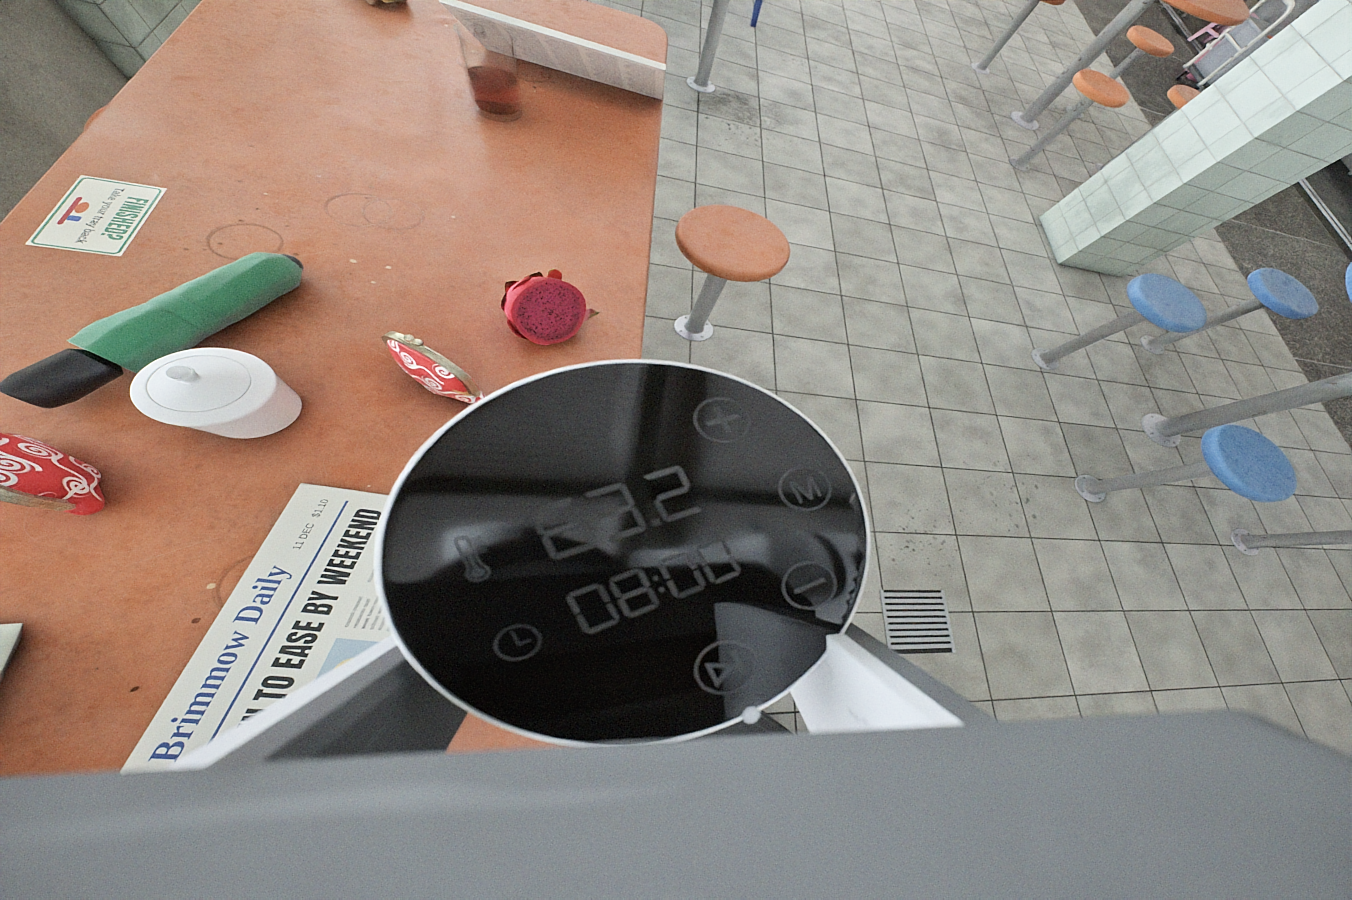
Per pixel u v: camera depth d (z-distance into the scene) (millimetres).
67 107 1158
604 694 60
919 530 1429
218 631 361
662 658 63
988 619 1363
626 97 761
